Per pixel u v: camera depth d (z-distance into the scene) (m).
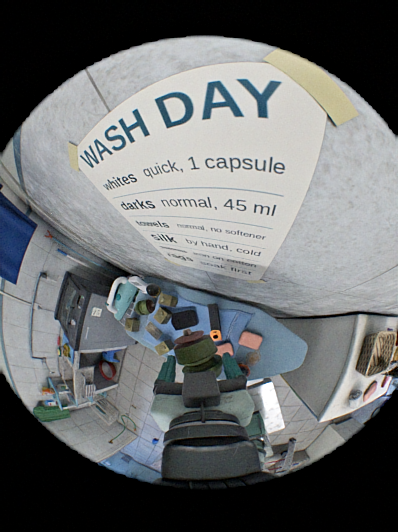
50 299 0.686
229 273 0.260
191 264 0.284
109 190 0.111
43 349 0.440
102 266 1.269
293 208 0.075
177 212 0.126
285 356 0.398
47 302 0.645
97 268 1.293
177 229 0.160
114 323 0.977
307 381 0.303
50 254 0.680
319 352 0.347
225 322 0.523
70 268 0.933
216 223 0.125
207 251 0.195
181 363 0.169
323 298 0.224
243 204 0.091
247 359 0.436
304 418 0.424
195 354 0.168
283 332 0.447
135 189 0.105
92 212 0.180
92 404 0.719
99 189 0.111
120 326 1.051
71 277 0.844
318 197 0.057
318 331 0.430
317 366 0.306
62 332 0.734
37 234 0.500
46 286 0.647
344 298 0.179
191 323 0.520
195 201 0.104
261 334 0.469
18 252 0.217
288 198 0.069
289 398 0.693
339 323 0.302
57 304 0.706
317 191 0.054
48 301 0.658
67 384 0.455
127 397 0.981
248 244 0.141
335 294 0.179
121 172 0.084
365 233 0.051
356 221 0.050
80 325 0.626
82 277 1.046
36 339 0.395
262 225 0.105
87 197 0.134
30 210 0.358
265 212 0.090
